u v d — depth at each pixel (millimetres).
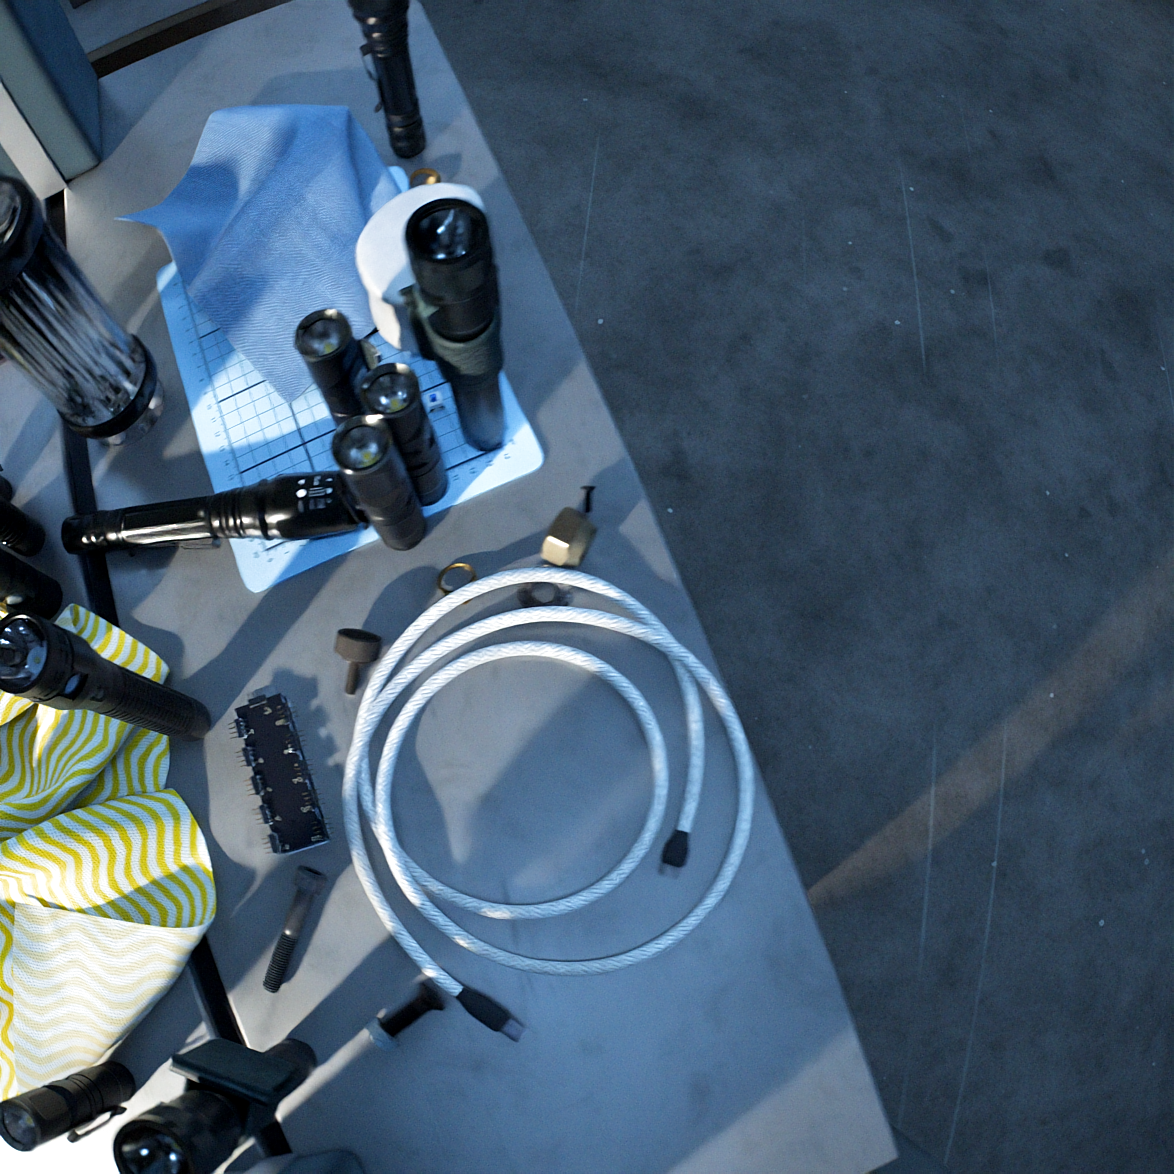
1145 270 1511
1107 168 1582
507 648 474
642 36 1639
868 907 1219
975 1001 1177
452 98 581
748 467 1388
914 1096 1141
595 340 1444
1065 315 1474
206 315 533
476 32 1644
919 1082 1147
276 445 509
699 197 1523
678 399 1417
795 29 1656
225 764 465
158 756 463
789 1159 410
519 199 1520
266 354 516
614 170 1538
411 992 436
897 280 1482
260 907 446
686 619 486
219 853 453
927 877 1228
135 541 478
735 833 452
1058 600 1335
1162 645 1314
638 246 1493
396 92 503
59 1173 398
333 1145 412
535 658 480
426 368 521
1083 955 1188
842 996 434
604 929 445
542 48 1628
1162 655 1310
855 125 1580
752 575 1345
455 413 513
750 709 1294
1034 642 1317
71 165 555
